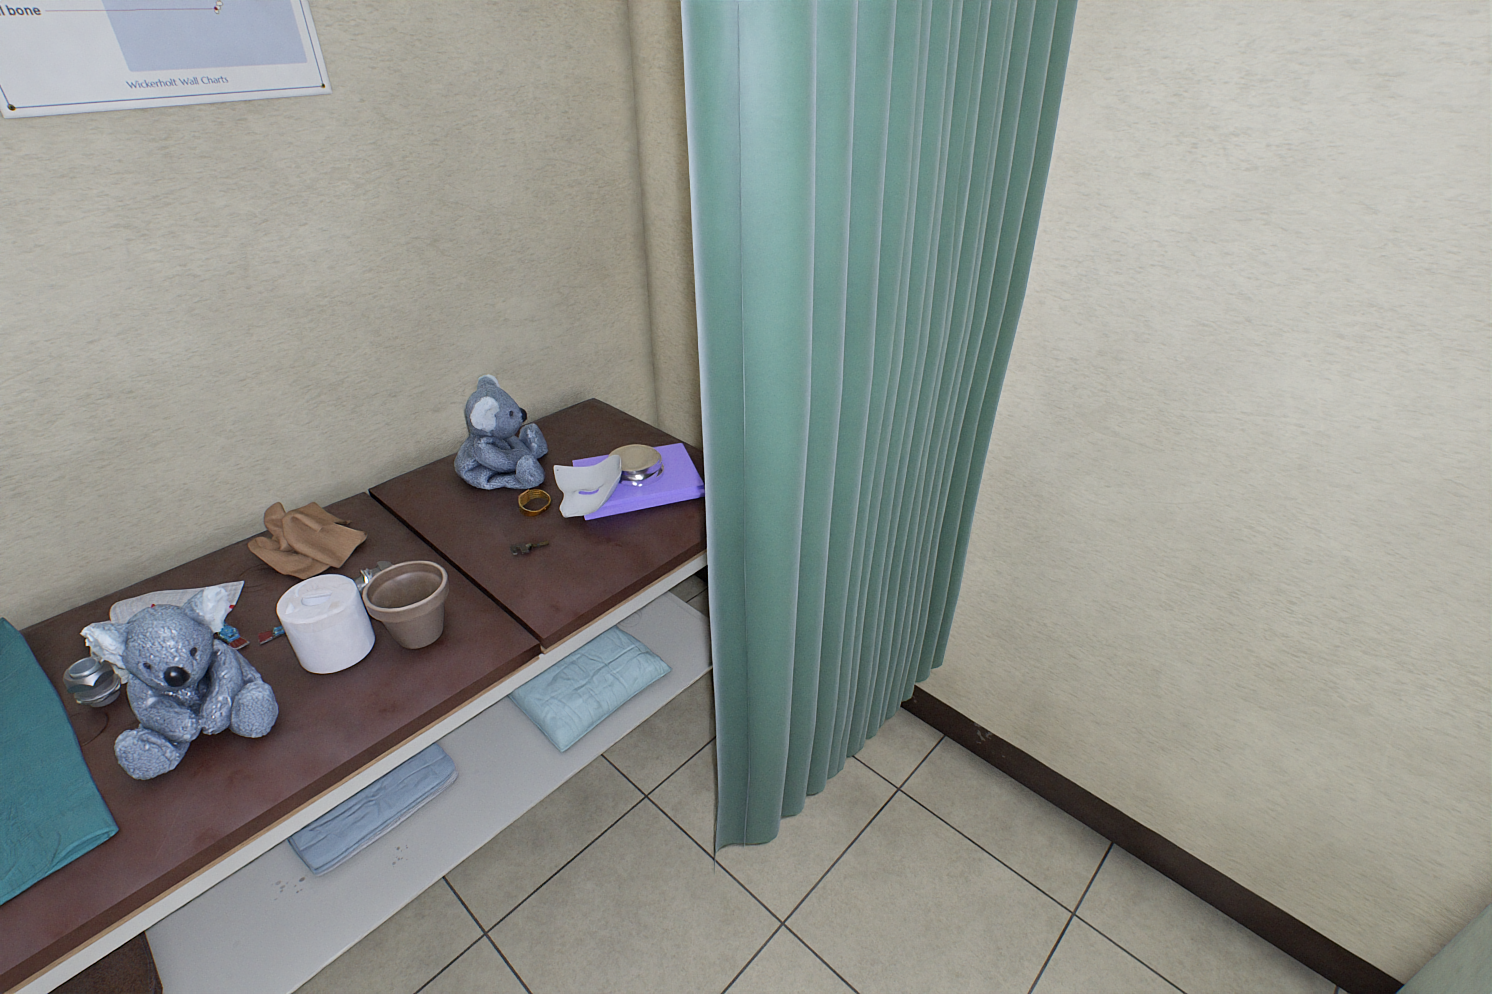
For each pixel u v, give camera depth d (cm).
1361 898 124.6
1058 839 157.6
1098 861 153.6
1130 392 117.0
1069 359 121.6
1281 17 87.6
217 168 115.9
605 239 173.8
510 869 152.0
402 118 132.4
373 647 111.5
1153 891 148.5
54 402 112.2
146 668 90.0
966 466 125.7
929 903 146.5
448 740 150.1
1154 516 122.4
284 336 131.8
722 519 87.7
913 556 124.0
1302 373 100.4
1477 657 99.8
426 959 137.8
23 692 103.3
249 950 117.1
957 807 163.8
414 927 142.6
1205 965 137.2
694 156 63.1
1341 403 98.8
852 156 74.3
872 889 148.7
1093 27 100.8
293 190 124.4
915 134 78.5
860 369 87.8
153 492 126.2
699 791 167.0
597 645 164.0
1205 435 112.0
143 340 117.3
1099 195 108.7
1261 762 127.0
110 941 85.8
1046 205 114.3
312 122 122.7
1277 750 124.2
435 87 134.4
